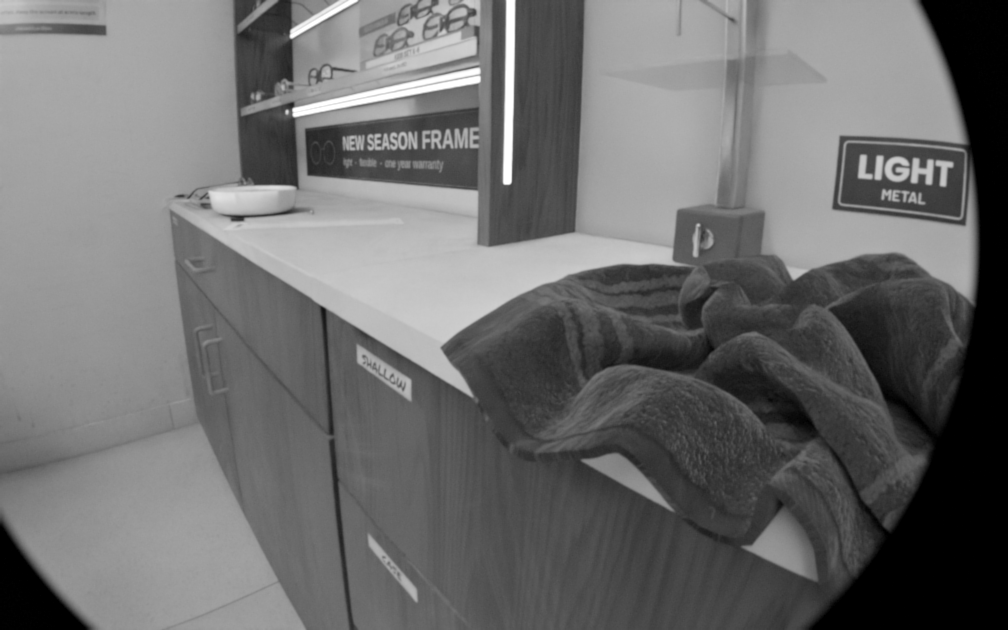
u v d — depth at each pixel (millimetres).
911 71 352
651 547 193
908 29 346
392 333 330
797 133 445
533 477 248
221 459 1145
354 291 388
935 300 145
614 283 311
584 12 625
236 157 1500
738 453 153
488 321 250
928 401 140
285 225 750
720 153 480
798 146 446
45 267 1193
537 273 448
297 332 522
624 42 585
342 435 456
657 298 300
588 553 222
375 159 1115
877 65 377
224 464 1118
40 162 1150
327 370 473
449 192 908
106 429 1339
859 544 111
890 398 186
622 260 503
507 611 280
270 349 619
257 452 778
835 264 255
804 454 131
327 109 1274
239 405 838
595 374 221
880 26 367
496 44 531
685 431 151
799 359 166
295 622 832
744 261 272
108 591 834
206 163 1443
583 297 287
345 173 1249
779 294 247
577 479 223
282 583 816
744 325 198
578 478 223
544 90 595
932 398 136
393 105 1026
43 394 1220
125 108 1270
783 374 150
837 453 126
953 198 337
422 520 351
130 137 1292
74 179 1213
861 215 408
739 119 459
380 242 607
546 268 468
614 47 597
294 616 845
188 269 1128
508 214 587
